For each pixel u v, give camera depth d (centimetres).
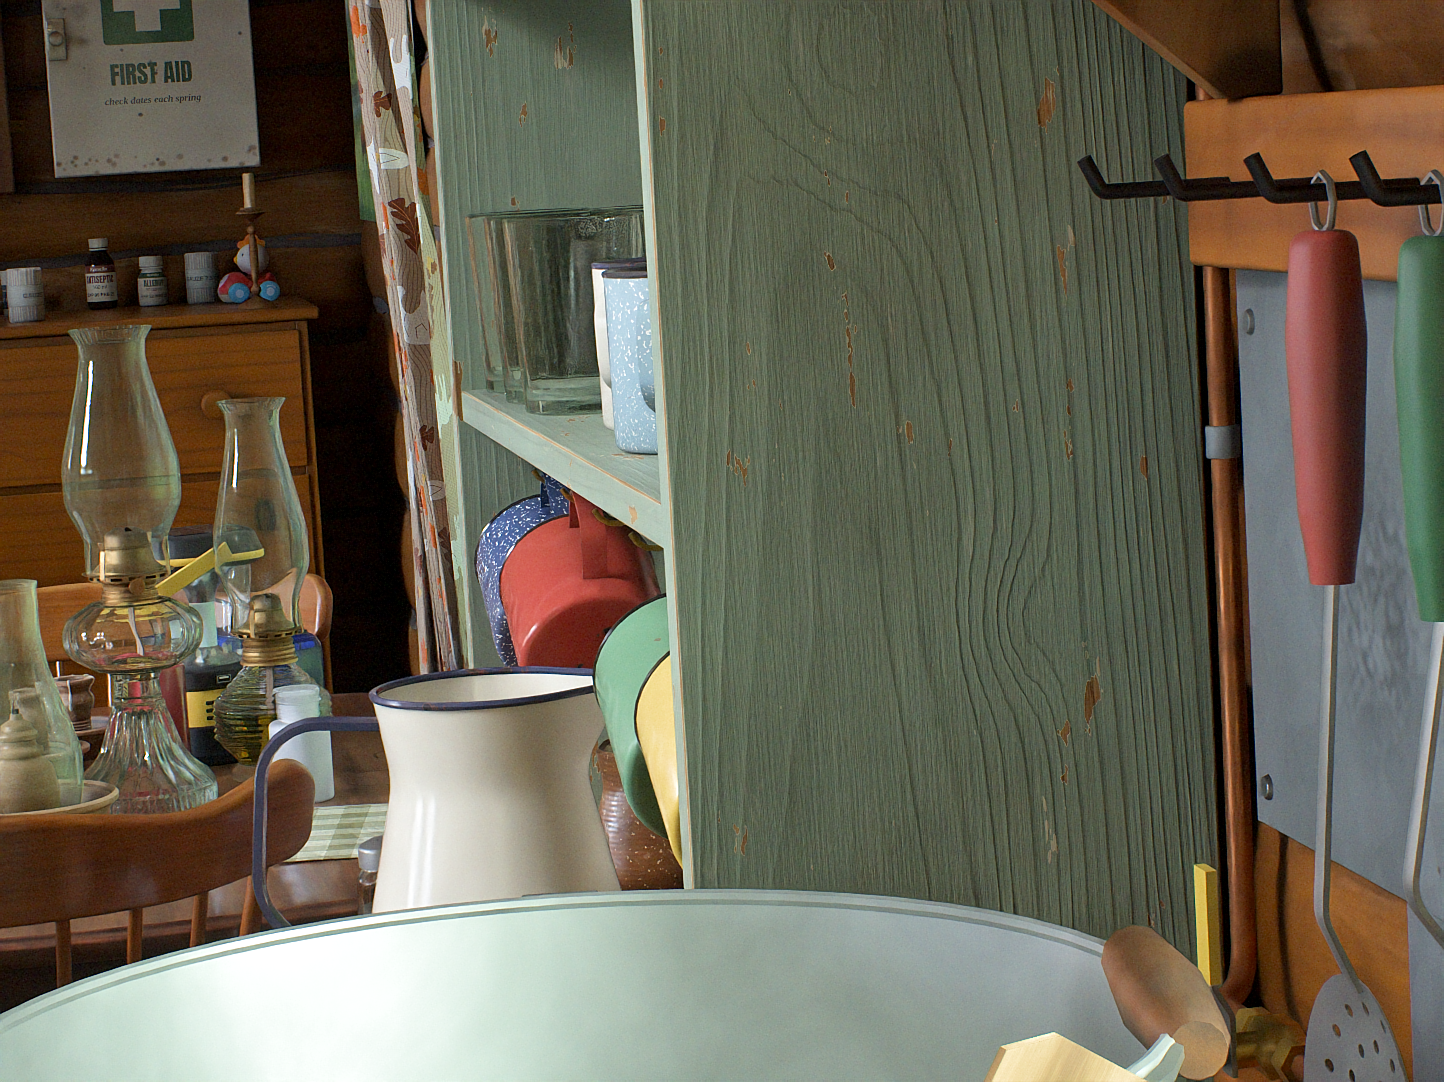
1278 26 122.9
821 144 130.1
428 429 370.8
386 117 366.4
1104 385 132.9
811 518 131.4
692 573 130.8
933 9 130.3
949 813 133.5
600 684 155.0
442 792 164.7
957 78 130.7
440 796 164.7
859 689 132.4
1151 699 134.5
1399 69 116.8
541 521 198.8
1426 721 99.5
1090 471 133.2
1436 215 106.0
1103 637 133.9
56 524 492.8
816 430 131.1
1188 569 134.3
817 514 131.5
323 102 539.0
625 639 153.9
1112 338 132.8
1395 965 121.5
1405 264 97.8
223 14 521.0
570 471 159.9
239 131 523.2
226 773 345.0
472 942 100.5
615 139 204.6
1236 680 131.5
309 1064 98.1
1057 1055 68.0
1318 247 106.1
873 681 132.5
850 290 130.8
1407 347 97.8
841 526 131.7
